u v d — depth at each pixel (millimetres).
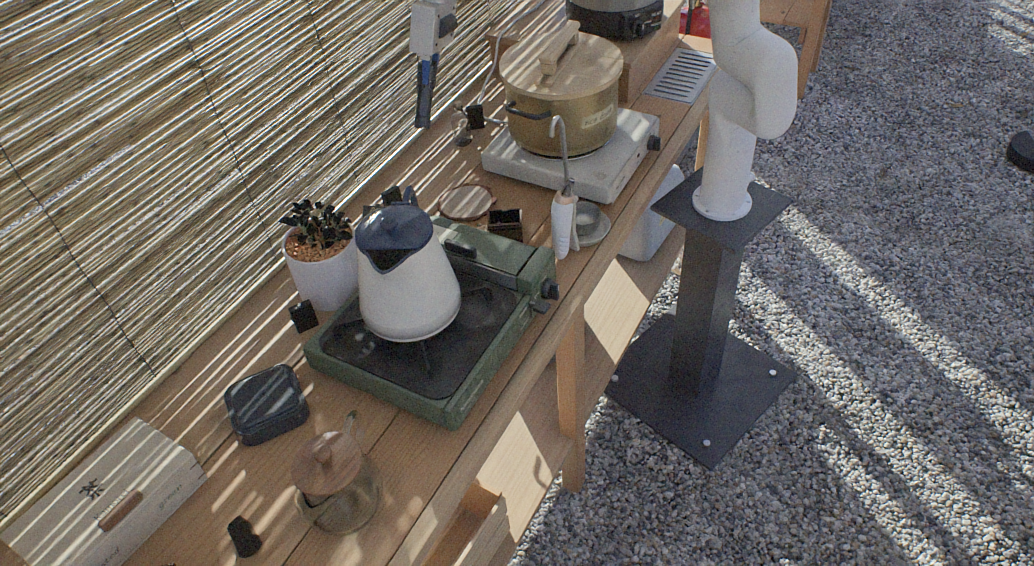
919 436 1887
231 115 1175
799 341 2121
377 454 1085
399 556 973
